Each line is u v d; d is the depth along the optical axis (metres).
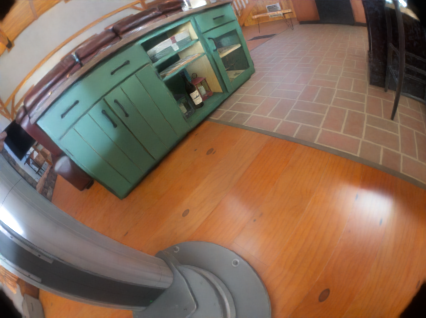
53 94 0.491
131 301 0.299
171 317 0.309
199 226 0.666
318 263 0.384
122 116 0.773
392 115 0.513
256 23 5.233
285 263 0.435
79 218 1.089
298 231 0.489
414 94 0.461
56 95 0.504
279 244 0.489
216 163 0.883
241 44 1.154
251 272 0.425
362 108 0.680
